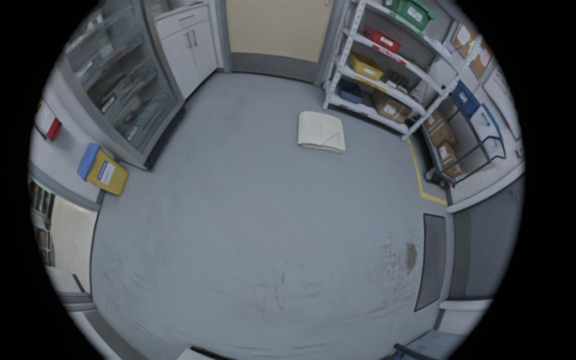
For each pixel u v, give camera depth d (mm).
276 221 799
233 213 799
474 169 554
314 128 995
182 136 1001
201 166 905
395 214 850
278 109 1172
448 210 843
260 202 837
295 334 516
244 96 1228
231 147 980
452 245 709
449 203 889
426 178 994
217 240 727
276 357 428
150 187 809
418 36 371
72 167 334
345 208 854
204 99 1198
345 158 1011
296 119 1134
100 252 508
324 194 884
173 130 1024
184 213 769
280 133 1059
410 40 537
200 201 809
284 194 868
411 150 1150
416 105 821
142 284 524
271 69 1367
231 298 597
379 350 374
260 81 1356
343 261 717
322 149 1010
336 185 915
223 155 950
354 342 458
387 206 874
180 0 503
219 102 1180
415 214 855
